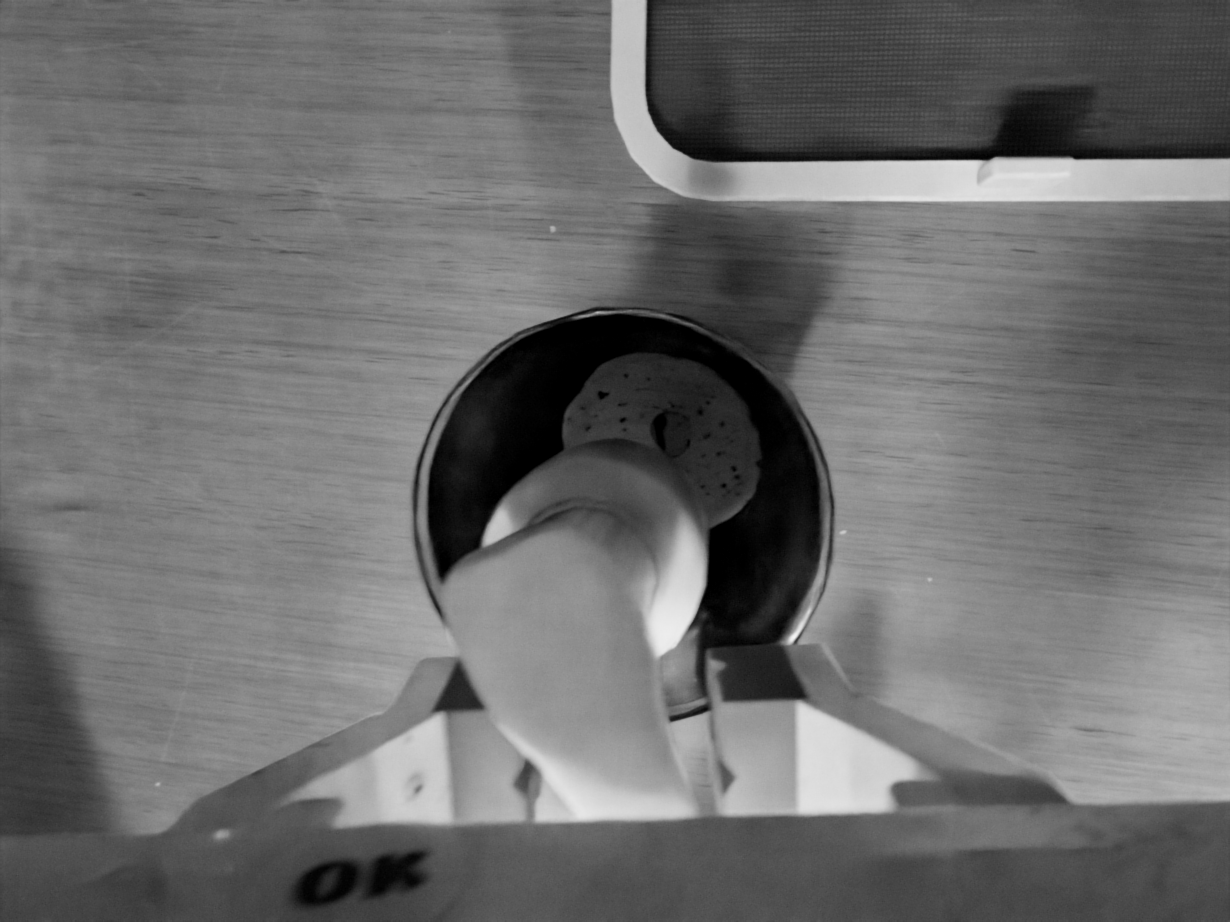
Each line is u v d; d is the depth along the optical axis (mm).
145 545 317
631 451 101
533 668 70
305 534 308
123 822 335
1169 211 256
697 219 274
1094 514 272
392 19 277
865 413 276
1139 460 268
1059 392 268
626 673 69
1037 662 281
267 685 319
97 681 328
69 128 297
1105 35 248
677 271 277
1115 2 246
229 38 285
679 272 277
